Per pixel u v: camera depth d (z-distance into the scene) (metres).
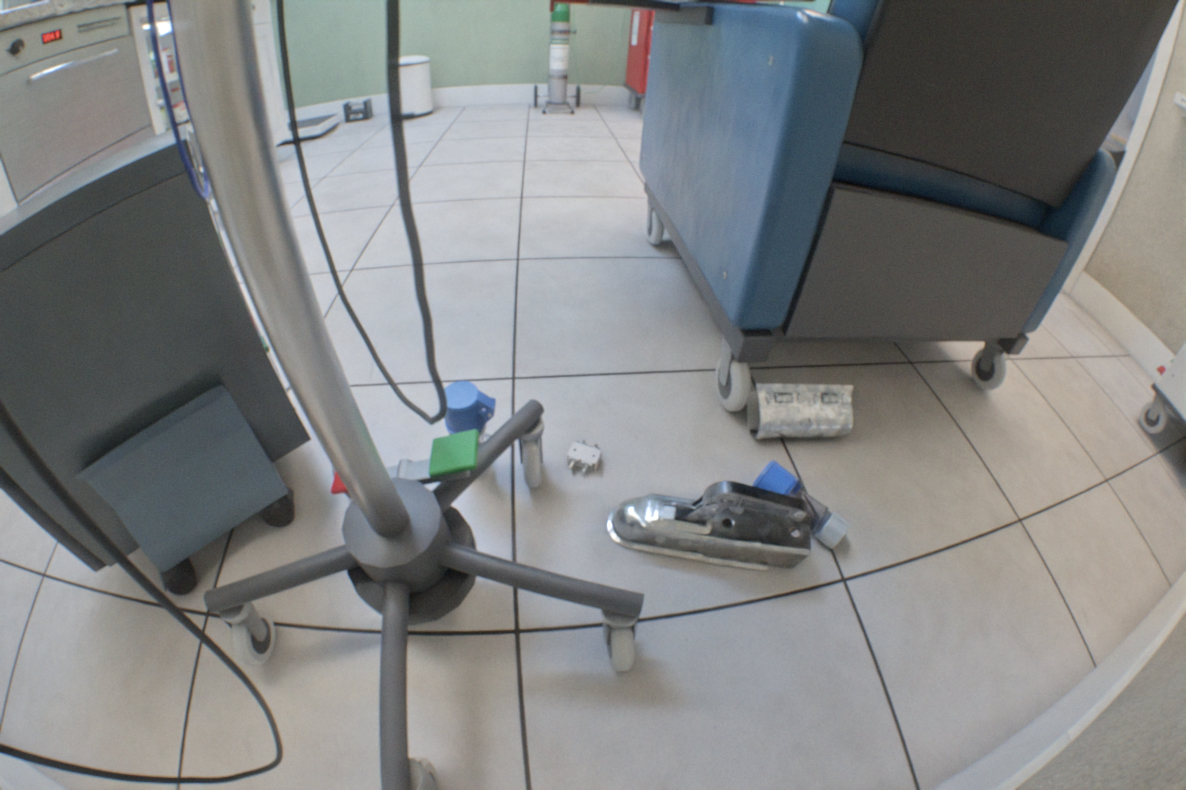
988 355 0.829
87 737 0.230
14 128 0.367
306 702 0.374
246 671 0.380
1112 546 0.546
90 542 0.324
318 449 0.636
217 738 0.310
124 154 0.282
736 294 0.607
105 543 0.133
